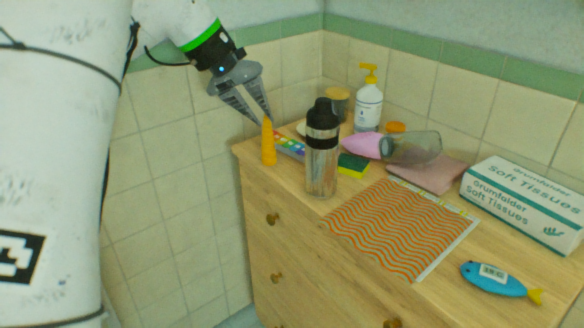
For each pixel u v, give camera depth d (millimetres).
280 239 1054
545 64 761
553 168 810
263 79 1155
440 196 865
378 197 861
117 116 928
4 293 229
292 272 1068
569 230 680
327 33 1209
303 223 916
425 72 976
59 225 258
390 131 1004
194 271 1322
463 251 725
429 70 965
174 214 1163
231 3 996
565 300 631
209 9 749
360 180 921
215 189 1222
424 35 951
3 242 236
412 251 723
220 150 1168
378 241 746
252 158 1011
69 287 256
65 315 250
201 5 730
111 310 1059
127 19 326
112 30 303
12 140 250
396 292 720
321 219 804
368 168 958
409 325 724
